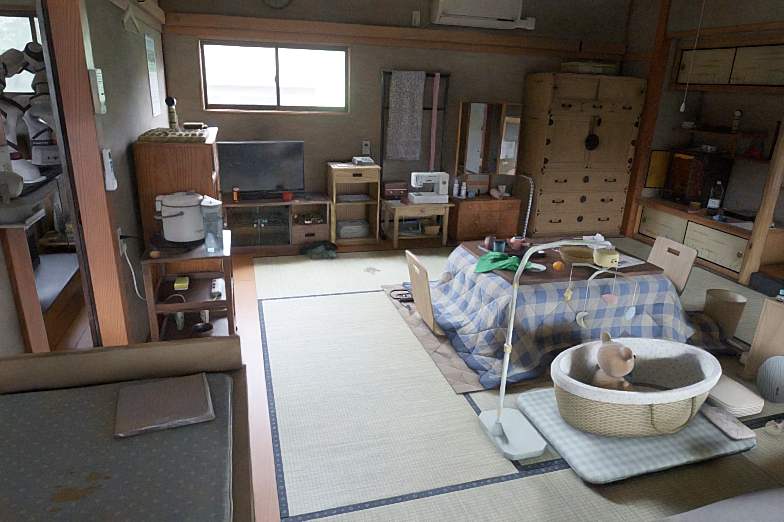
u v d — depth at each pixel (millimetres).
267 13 4238
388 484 1921
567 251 3197
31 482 708
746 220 4427
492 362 2742
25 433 808
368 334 3071
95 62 2097
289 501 1824
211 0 4093
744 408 2358
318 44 4422
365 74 4622
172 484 720
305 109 4591
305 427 2222
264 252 4452
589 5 5004
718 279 4225
